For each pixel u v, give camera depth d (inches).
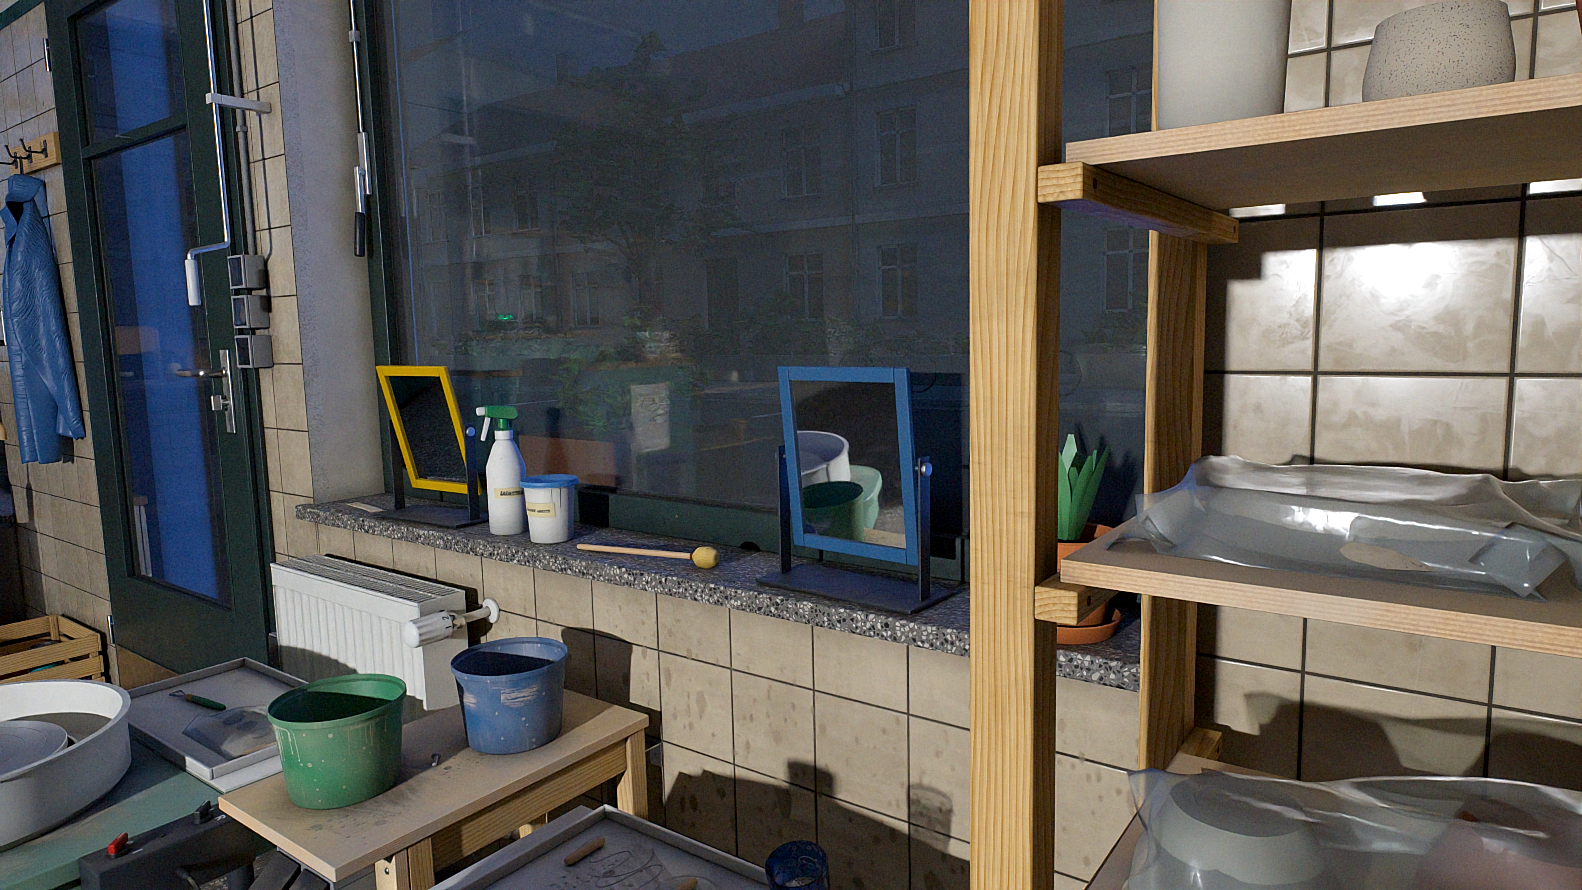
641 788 58.36
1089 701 42.70
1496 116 17.75
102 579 117.53
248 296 82.98
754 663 54.50
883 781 49.97
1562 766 32.74
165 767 57.07
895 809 49.71
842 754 51.41
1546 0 30.82
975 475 23.96
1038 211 22.40
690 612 57.14
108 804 52.67
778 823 54.73
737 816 56.65
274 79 79.58
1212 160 21.99
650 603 59.13
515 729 53.03
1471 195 32.53
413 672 67.10
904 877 49.83
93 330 107.51
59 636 126.55
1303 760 37.64
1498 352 32.55
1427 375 33.88
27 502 132.17
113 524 110.37
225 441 90.30
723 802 57.20
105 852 47.71
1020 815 24.24
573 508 66.73
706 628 56.49
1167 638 37.21
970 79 22.92
